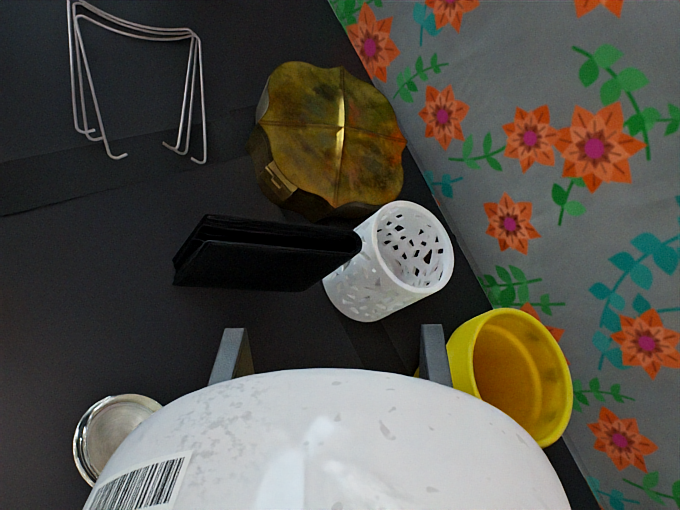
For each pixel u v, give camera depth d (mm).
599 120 434
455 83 521
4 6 429
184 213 443
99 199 414
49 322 370
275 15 562
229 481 69
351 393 80
